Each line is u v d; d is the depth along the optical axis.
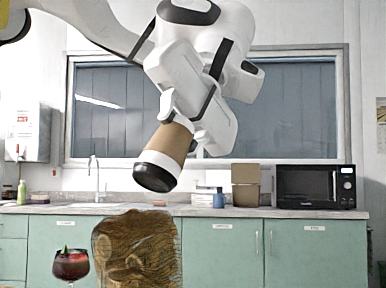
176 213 2.434
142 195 3.059
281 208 2.540
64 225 2.523
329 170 2.470
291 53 3.063
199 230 2.431
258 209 2.488
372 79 2.964
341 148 2.967
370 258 2.446
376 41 2.983
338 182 2.458
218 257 2.406
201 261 2.415
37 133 2.993
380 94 2.949
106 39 0.775
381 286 2.765
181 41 0.572
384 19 2.990
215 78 0.646
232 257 2.397
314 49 3.044
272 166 2.757
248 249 2.391
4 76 3.277
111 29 0.781
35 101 3.231
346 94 2.971
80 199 3.108
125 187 3.096
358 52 2.991
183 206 2.703
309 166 2.484
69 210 2.507
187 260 2.424
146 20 3.187
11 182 3.197
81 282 2.482
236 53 0.640
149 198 3.052
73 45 3.235
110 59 3.213
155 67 0.547
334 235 2.346
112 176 3.114
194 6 0.673
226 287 2.387
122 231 0.851
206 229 2.427
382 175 2.902
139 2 3.205
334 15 3.032
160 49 0.563
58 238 2.520
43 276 2.511
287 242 2.371
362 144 2.934
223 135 0.631
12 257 2.542
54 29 3.264
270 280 2.363
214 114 0.620
